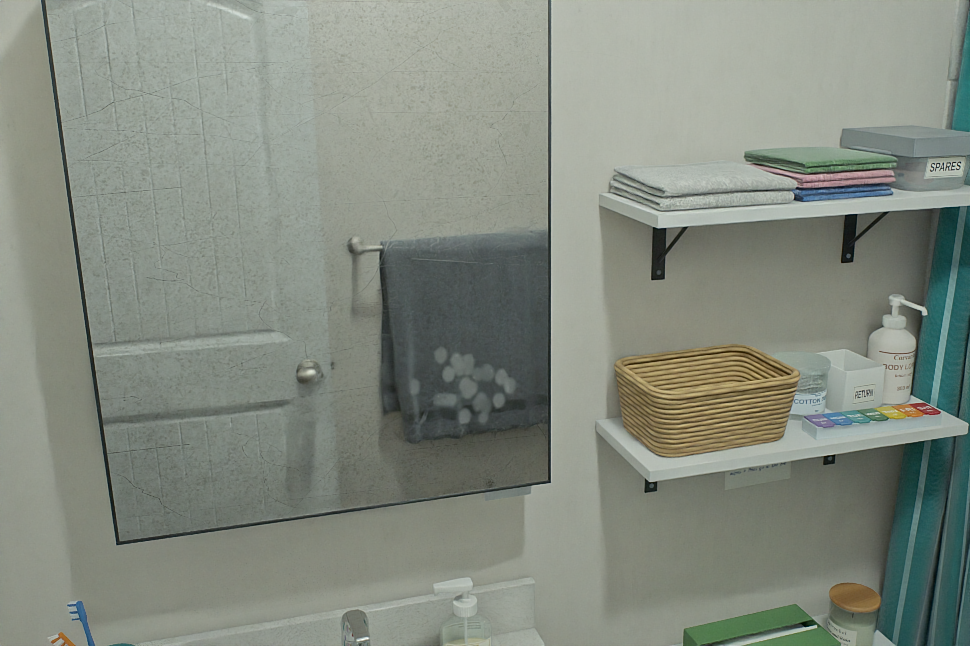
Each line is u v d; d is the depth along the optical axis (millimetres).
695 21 1402
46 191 1224
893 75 1516
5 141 1195
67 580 1367
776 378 1390
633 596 1648
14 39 1168
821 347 1617
